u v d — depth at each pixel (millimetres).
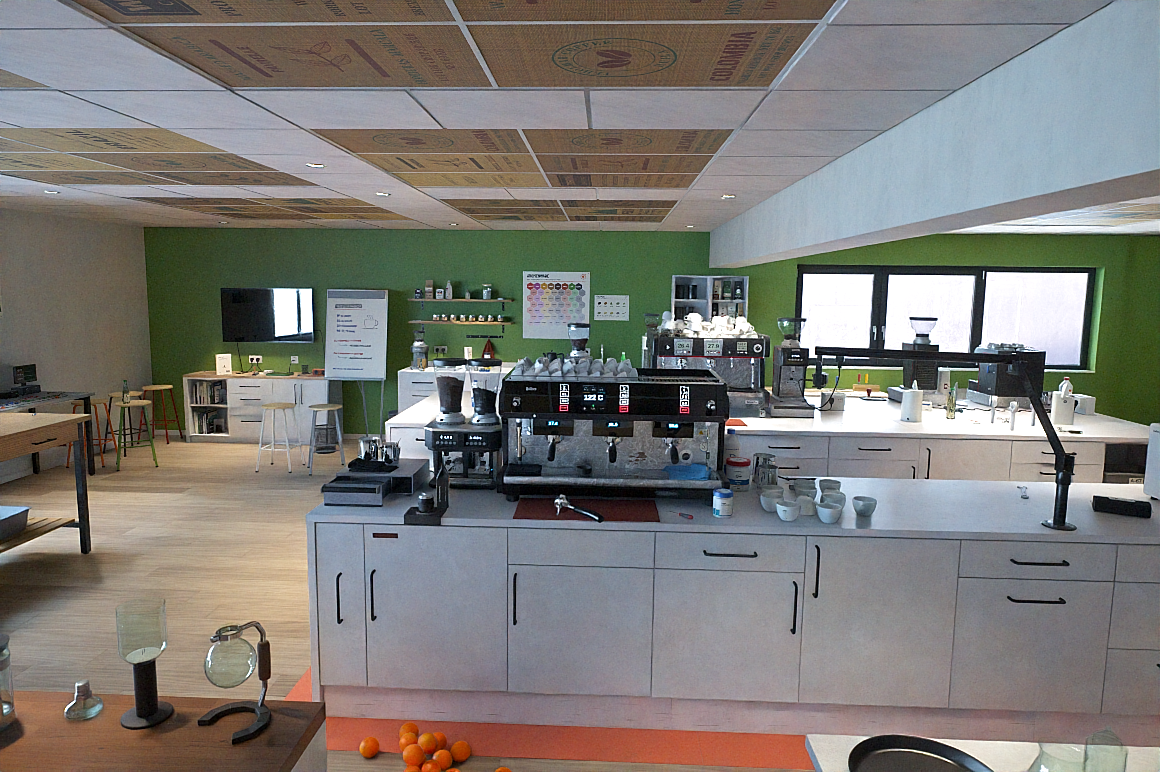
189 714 1608
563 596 3025
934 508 3218
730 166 4053
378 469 3334
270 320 8773
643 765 2869
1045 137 1989
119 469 7361
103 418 8162
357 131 3308
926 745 1505
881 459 4989
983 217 2613
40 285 7222
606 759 2903
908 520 3044
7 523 4632
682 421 3139
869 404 6204
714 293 8487
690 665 3035
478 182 4853
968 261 8401
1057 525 2974
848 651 2996
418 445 5130
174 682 3428
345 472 3300
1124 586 2910
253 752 1480
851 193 3573
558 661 3060
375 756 2904
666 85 2508
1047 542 2905
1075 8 1765
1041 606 2936
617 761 2891
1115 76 1718
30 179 4926
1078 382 8504
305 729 1559
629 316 8658
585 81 2472
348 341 8421
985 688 2987
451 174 4525
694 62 2252
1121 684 2958
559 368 3260
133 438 8669
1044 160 1992
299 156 3898
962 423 5344
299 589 4497
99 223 8043
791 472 5029
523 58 2233
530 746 2980
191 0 1809
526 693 3115
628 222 7499
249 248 8776
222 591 4454
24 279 7022
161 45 2152
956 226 2972
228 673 3513
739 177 4440
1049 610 2936
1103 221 6914
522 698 3119
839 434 4976
